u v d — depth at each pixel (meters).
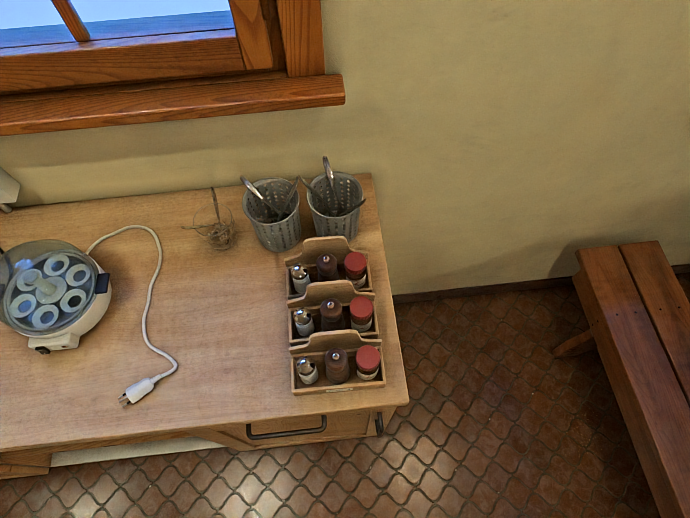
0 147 0.907
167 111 0.765
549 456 1.628
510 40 0.812
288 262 0.937
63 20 0.677
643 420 1.268
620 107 0.998
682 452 1.217
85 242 1.027
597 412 1.695
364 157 1.055
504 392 1.734
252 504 1.575
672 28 0.827
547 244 1.572
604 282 1.449
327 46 0.783
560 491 1.577
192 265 0.996
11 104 0.773
